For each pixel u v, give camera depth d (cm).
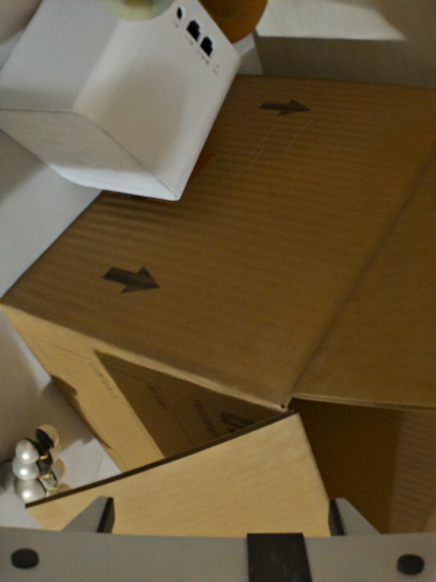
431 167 35.5
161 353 31.9
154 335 32.8
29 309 37.2
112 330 34.0
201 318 32.7
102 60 30.3
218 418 32.3
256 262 34.3
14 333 40.3
